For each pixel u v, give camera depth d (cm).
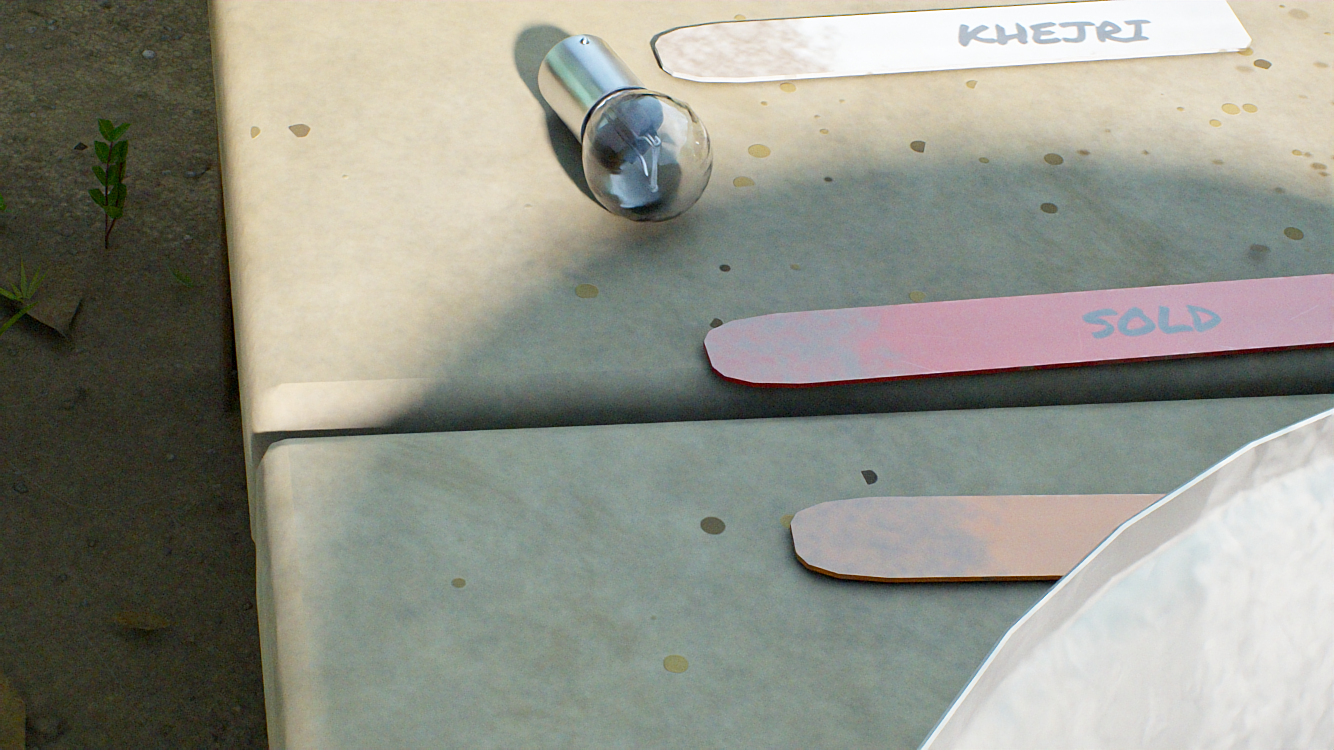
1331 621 31.5
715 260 48.8
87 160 172.5
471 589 42.5
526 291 47.7
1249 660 30.9
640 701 41.1
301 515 43.3
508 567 42.9
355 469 44.2
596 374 46.3
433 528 43.4
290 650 41.4
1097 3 55.8
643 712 41.0
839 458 45.5
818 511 44.2
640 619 42.4
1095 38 54.8
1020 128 52.7
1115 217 50.9
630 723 40.8
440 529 43.4
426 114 51.2
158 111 176.9
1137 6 55.8
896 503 44.5
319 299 47.0
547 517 43.8
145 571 147.1
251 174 49.5
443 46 52.8
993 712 27.8
